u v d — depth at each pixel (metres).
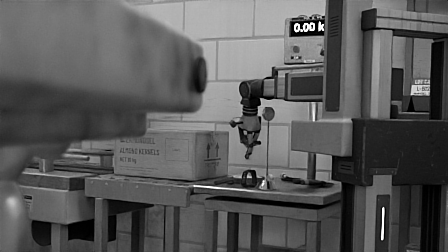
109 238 2.947
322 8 2.779
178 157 2.342
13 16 0.144
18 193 0.273
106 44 0.202
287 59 2.563
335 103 1.566
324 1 2.774
